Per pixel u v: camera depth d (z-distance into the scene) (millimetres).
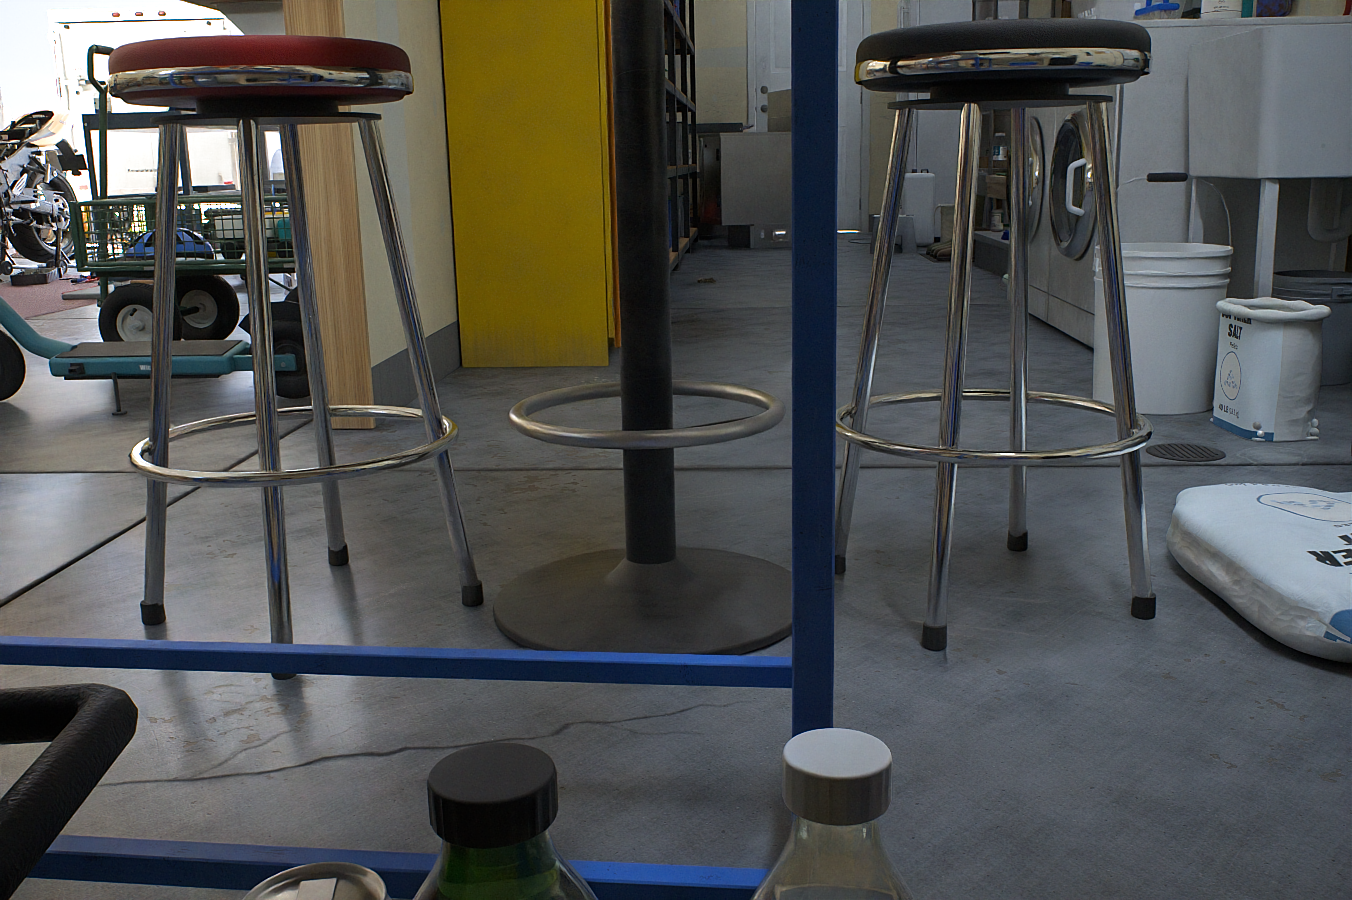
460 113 3489
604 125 3475
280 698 1401
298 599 1723
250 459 2564
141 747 1288
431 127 3365
